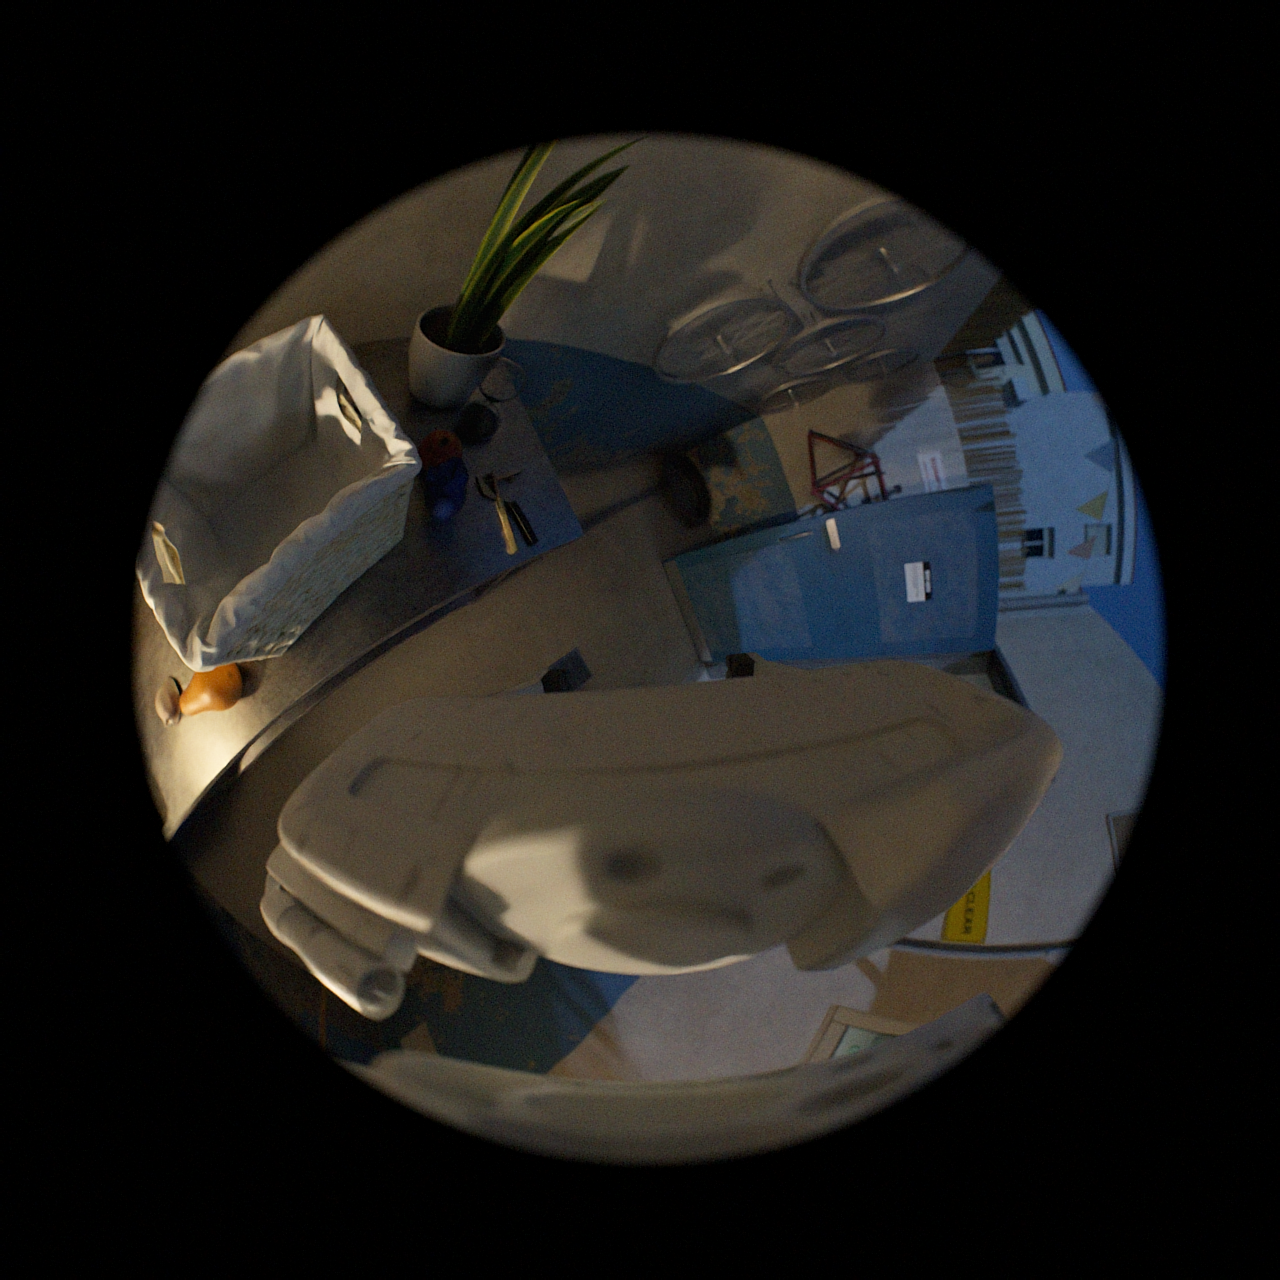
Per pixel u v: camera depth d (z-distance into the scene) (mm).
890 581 1174
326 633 232
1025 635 785
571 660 1471
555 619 1418
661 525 2079
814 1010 309
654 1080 233
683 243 235
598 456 1569
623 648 1743
